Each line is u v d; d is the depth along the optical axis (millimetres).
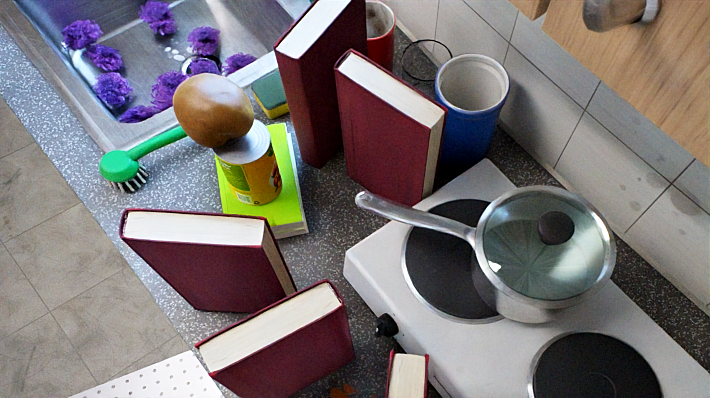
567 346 666
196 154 861
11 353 1670
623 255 807
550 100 769
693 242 719
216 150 694
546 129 811
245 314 765
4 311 1717
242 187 739
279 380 635
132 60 1127
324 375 726
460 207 736
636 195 747
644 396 646
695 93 249
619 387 649
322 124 780
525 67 770
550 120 793
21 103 887
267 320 532
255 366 548
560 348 665
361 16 721
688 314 775
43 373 1649
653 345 679
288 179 801
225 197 785
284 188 795
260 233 567
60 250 1794
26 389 1632
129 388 1633
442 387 694
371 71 647
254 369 554
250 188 740
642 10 238
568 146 795
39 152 1926
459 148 800
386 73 646
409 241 716
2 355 1668
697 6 227
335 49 705
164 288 778
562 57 706
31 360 1663
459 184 761
